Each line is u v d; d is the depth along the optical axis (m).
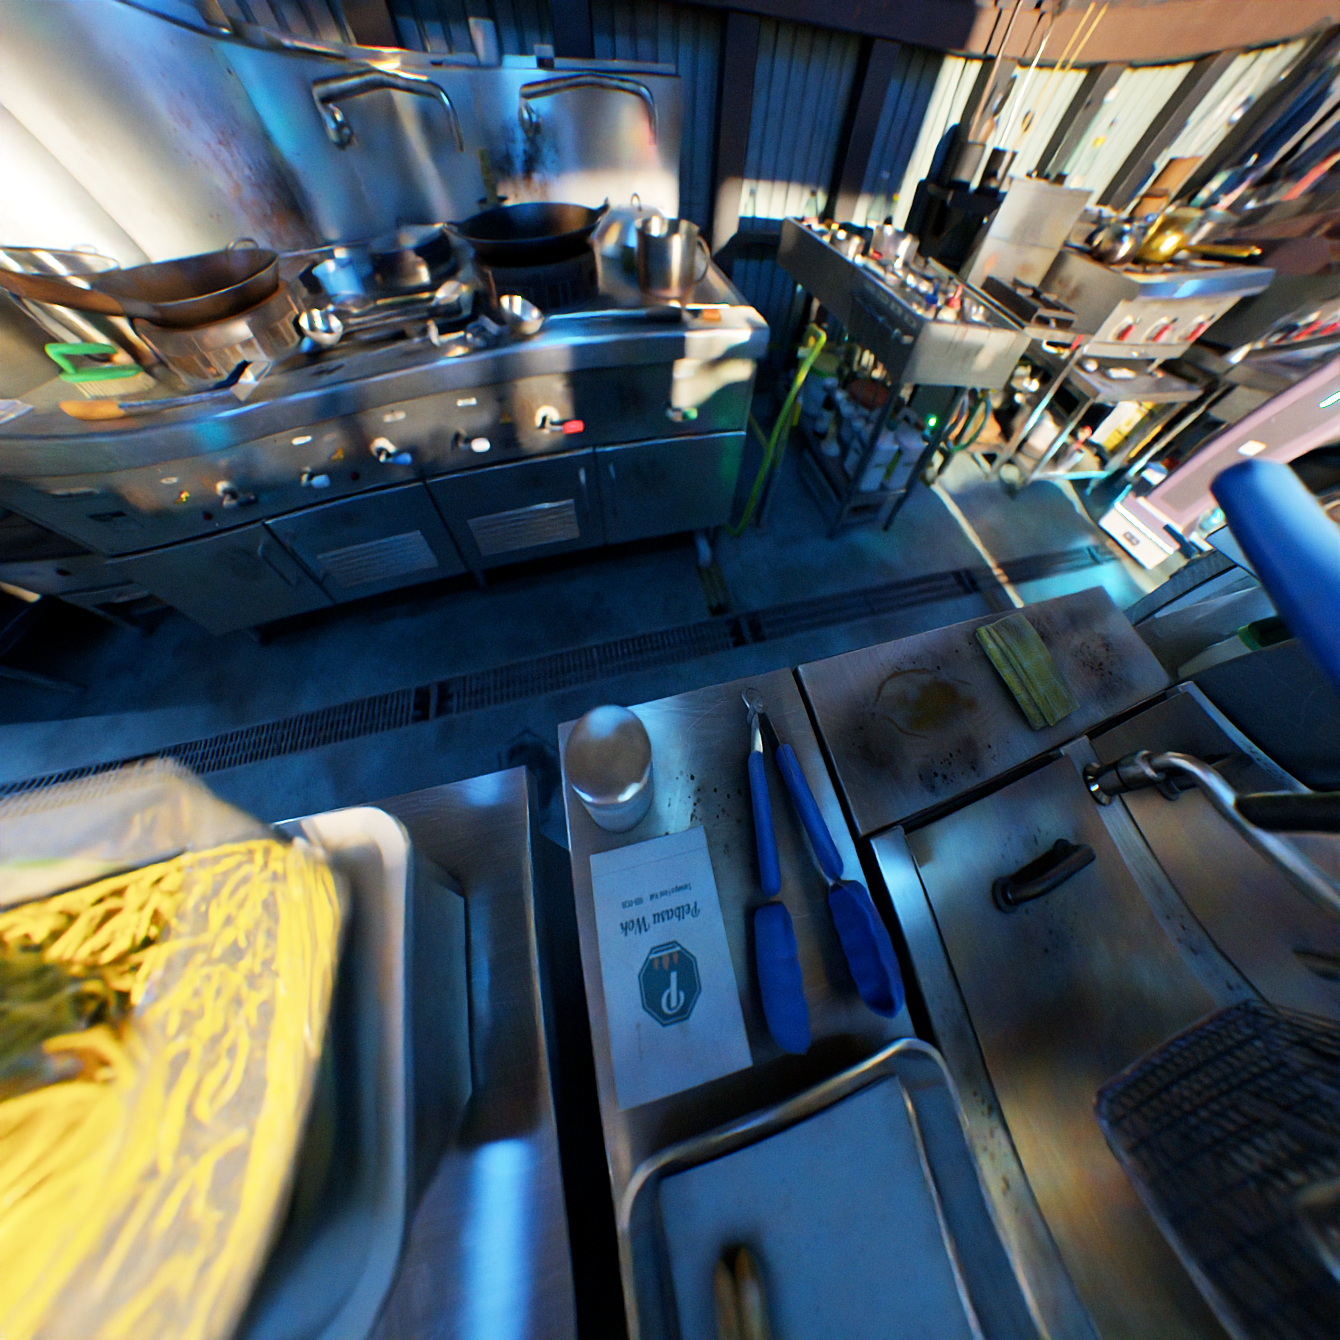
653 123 0.991
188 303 0.733
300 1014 0.139
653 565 1.608
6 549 1.024
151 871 0.148
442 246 1.149
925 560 1.715
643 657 1.512
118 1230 0.109
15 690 1.219
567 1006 0.354
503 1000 0.275
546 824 1.134
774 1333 0.172
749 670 1.402
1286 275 1.549
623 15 1.071
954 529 1.837
